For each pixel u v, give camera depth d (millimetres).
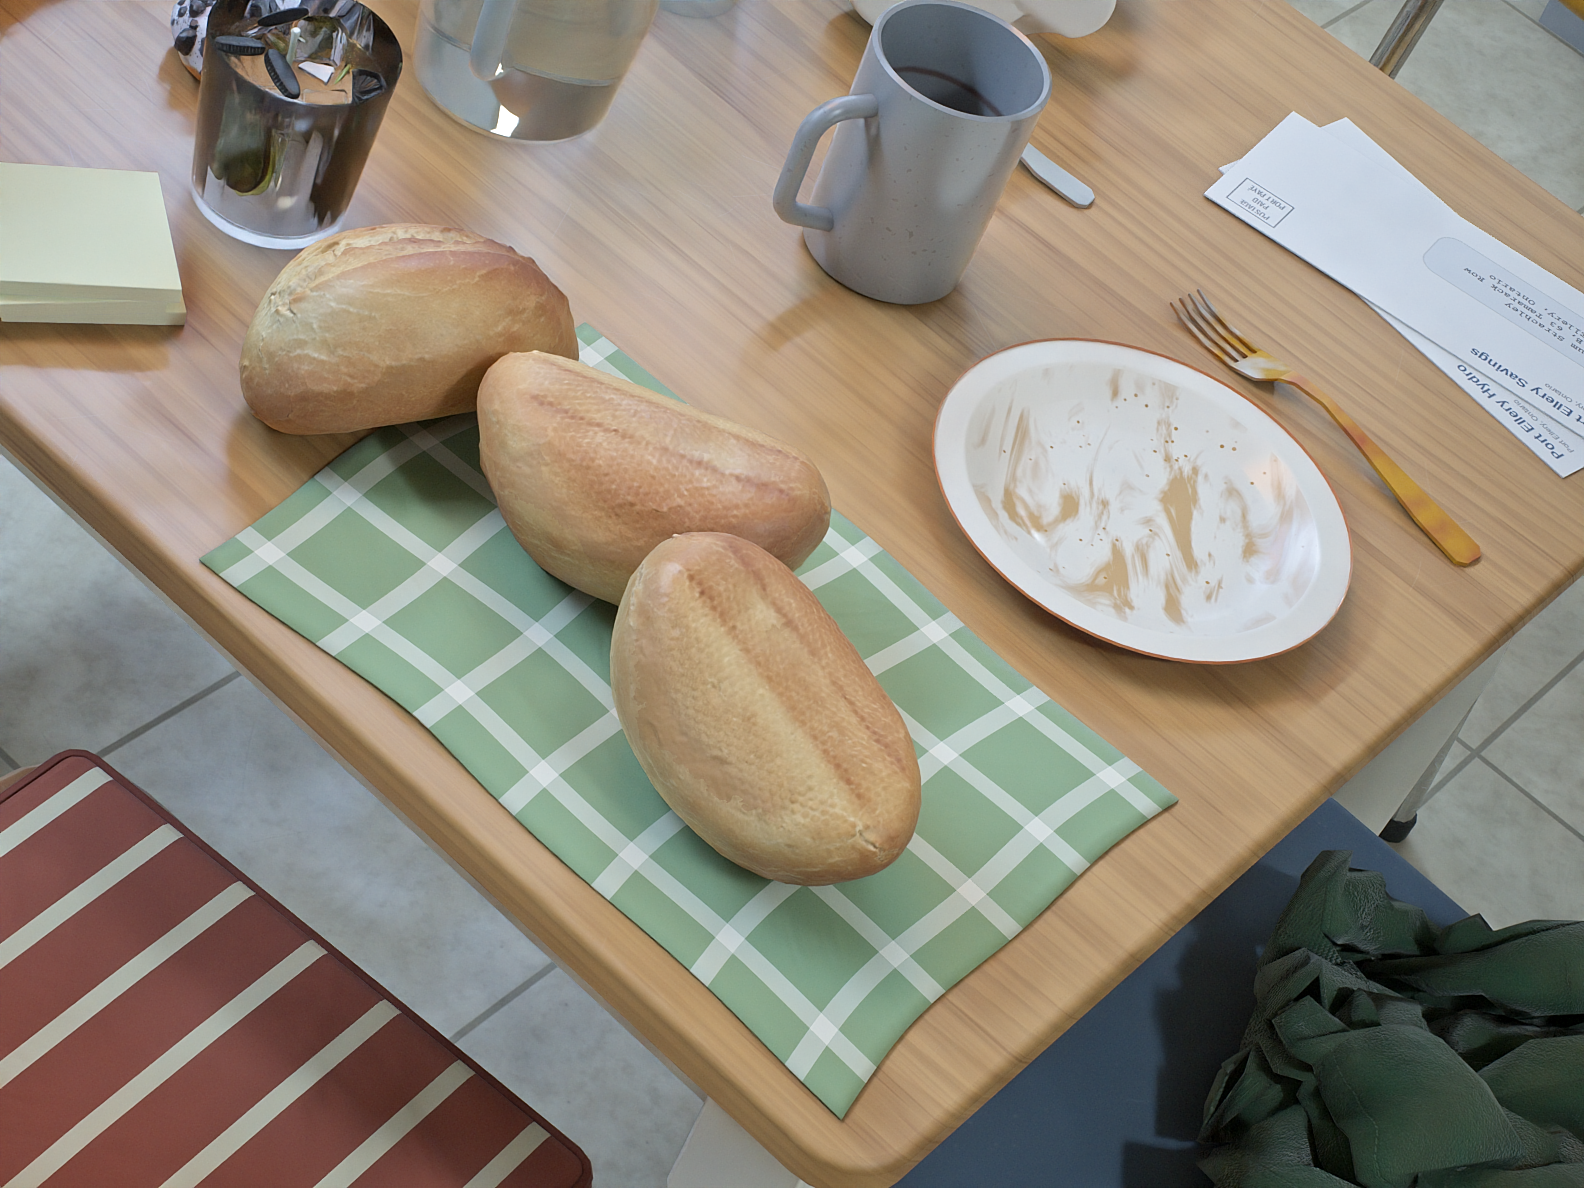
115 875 1525
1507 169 1784
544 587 1369
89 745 2194
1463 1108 1559
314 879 2172
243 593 1320
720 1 1686
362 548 1355
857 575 1427
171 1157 1427
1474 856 2497
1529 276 1718
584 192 1552
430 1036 1519
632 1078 2136
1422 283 1688
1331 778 1432
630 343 1490
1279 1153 1570
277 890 2157
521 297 1374
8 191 1409
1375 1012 1632
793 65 1667
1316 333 1639
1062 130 1695
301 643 1313
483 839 1273
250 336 1367
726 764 1251
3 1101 1424
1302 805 1416
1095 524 1488
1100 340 1557
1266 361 1605
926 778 1358
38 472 1357
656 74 1630
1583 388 1666
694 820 1265
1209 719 1431
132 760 2196
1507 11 3325
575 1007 2162
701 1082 1243
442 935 2170
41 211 1406
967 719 1387
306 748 2245
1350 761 1442
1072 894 1339
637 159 1580
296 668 1305
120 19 1540
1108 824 1369
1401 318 1663
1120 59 1752
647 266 1529
